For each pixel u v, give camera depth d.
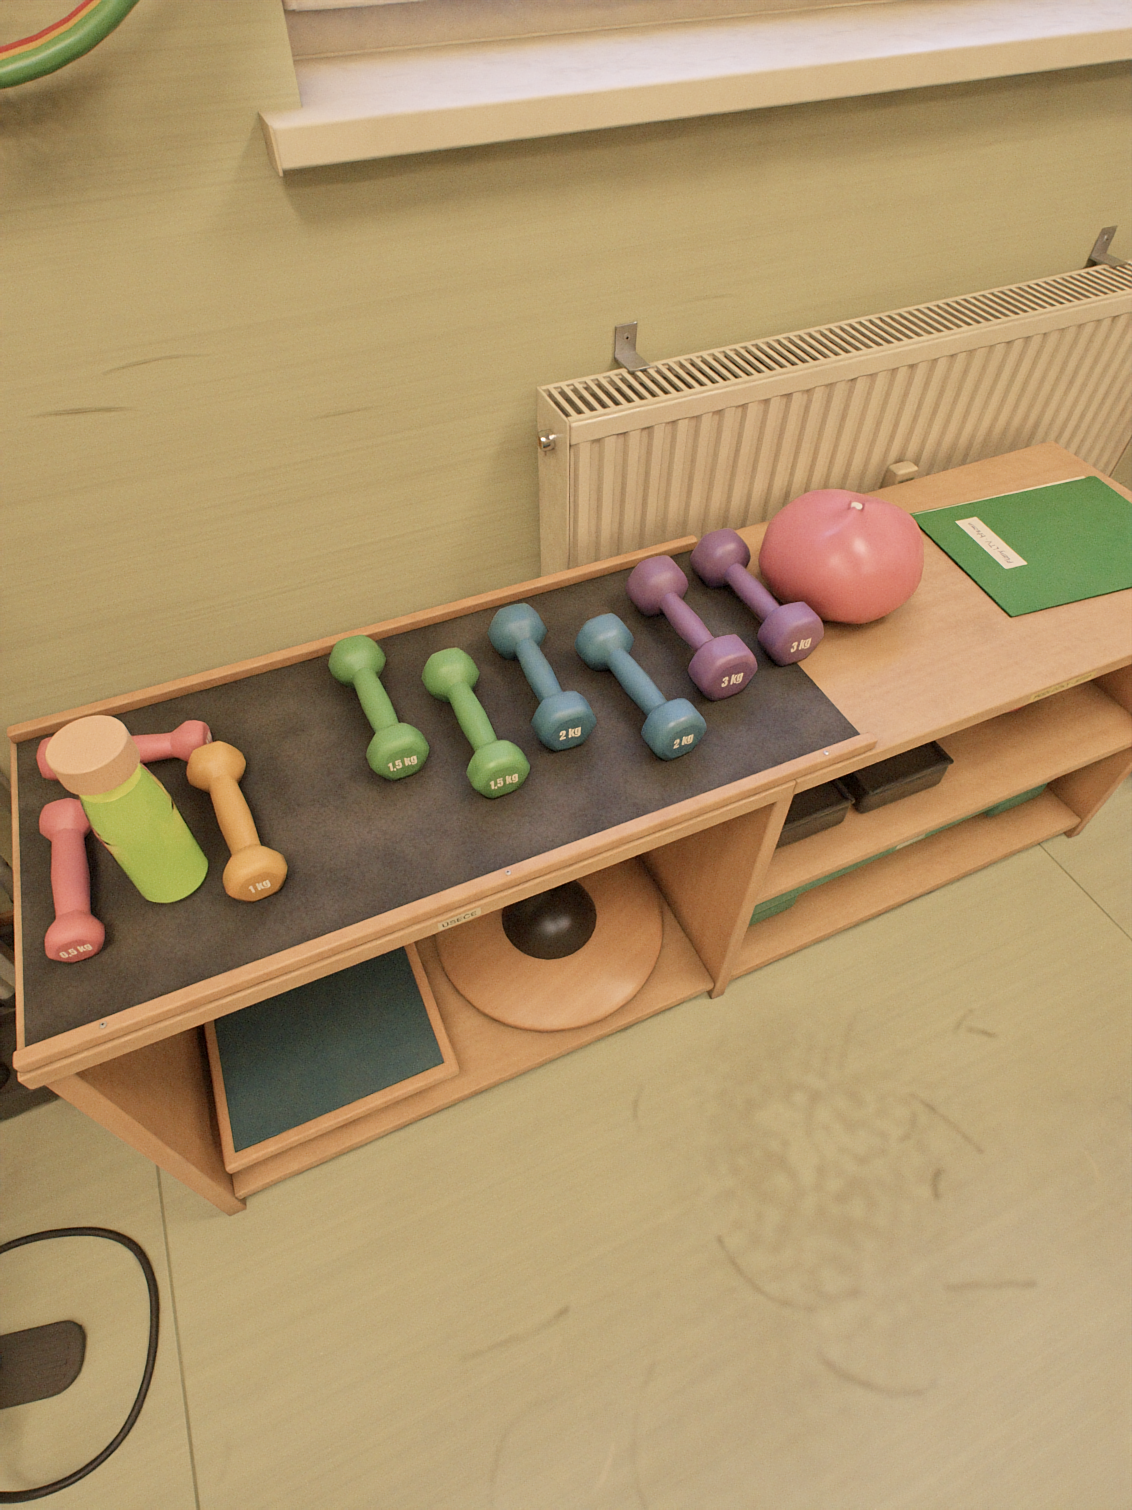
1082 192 1.189
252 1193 1.096
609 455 1.019
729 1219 1.110
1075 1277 1.067
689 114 0.856
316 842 0.825
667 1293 1.056
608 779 0.876
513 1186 1.135
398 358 0.957
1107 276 1.238
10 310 0.778
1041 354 1.207
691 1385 0.996
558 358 1.038
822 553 0.951
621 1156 1.160
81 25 0.609
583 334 1.030
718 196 0.977
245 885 0.754
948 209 1.118
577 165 0.891
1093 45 0.986
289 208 0.812
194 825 0.839
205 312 0.845
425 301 0.925
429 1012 1.145
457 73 0.842
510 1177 1.143
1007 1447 0.960
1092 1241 1.093
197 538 1.010
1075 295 1.190
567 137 0.868
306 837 0.829
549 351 1.027
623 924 1.306
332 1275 1.069
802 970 1.337
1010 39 0.944
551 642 1.012
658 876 1.354
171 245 0.794
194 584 1.052
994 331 1.138
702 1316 1.040
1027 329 1.161
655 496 1.096
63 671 1.062
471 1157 1.159
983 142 1.069
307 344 0.906
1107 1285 1.061
